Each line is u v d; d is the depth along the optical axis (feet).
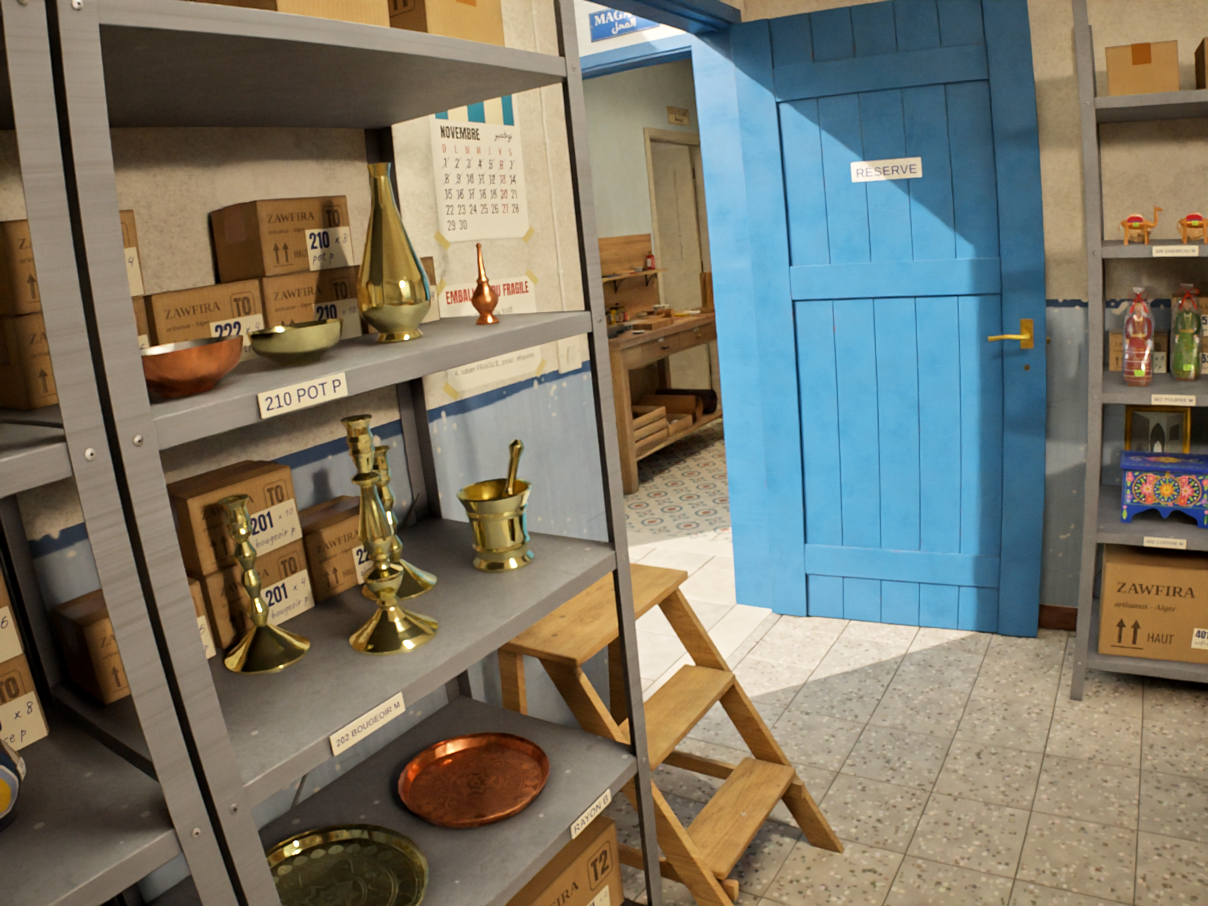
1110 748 6.591
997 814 6.066
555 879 4.516
